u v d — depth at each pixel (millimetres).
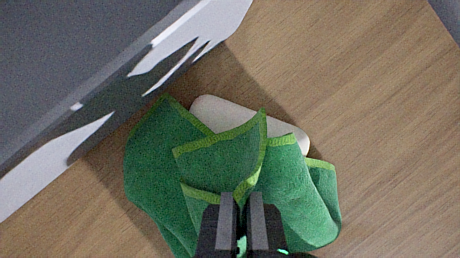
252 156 129
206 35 134
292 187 155
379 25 205
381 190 214
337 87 206
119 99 121
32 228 200
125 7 190
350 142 210
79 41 190
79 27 189
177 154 156
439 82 211
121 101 127
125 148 193
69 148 137
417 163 215
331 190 197
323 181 195
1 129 191
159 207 175
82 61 191
